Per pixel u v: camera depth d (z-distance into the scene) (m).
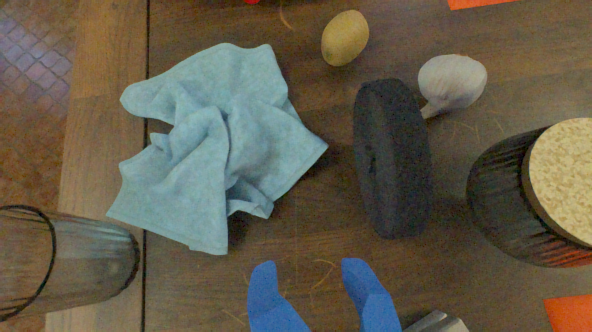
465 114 0.286
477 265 0.246
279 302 0.095
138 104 0.288
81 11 0.356
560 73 0.293
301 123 0.290
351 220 0.263
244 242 0.263
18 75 1.291
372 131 0.204
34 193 1.123
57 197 1.111
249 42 0.327
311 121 0.294
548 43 0.304
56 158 1.160
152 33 0.339
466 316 0.235
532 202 0.188
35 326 0.980
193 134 0.248
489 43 0.308
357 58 0.312
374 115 0.194
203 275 0.257
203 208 0.246
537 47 0.303
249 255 0.259
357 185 0.272
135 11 0.351
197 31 0.336
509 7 0.320
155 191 0.245
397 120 0.168
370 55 0.313
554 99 0.286
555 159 0.187
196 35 0.334
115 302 0.255
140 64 0.328
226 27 0.335
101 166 0.294
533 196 0.185
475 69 0.234
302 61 0.315
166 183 0.246
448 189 0.266
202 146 0.249
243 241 0.263
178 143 0.245
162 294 0.254
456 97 0.244
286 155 0.276
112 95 0.318
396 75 0.304
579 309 0.232
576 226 0.174
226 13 0.341
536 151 0.189
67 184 0.290
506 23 0.314
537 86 0.291
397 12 0.327
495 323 0.233
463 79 0.235
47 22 1.373
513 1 0.322
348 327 0.238
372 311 0.093
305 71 0.312
